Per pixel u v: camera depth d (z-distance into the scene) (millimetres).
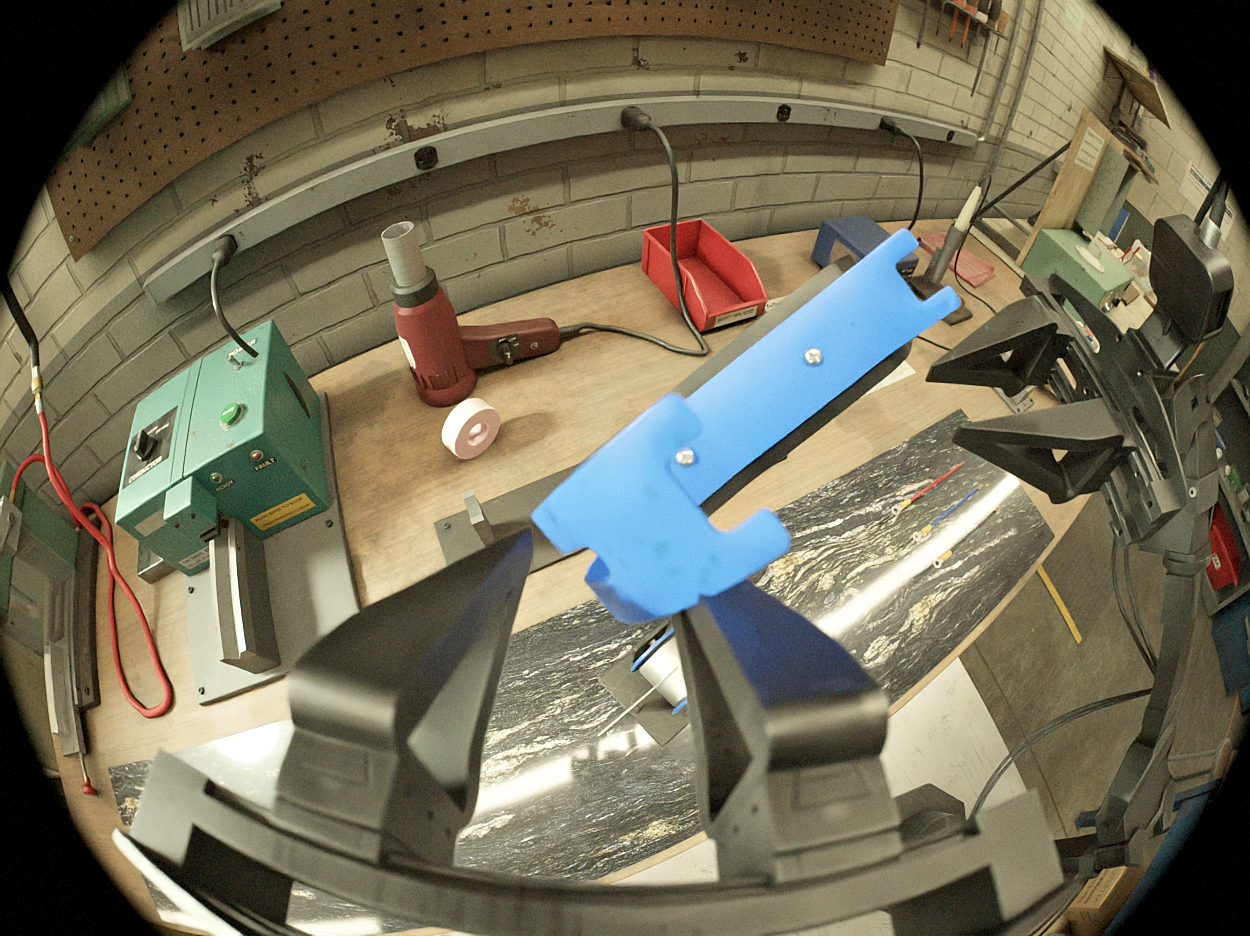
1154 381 127
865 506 549
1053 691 1196
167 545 382
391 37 318
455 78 423
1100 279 753
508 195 606
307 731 55
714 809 84
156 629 403
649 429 87
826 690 62
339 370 641
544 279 764
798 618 83
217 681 379
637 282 754
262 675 395
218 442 365
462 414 515
